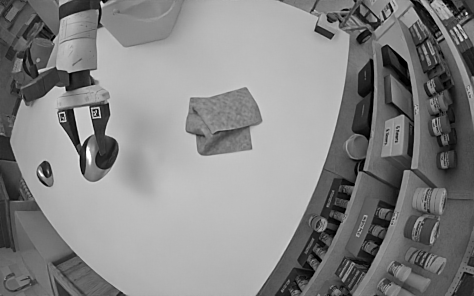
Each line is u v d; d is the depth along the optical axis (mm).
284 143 376
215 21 425
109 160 245
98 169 223
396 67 786
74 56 131
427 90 433
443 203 267
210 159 368
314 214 1059
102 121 202
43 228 508
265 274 332
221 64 401
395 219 419
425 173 392
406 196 419
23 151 351
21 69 219
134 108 382
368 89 1085
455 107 348
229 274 331
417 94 445
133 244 334
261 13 435
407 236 372
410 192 421
